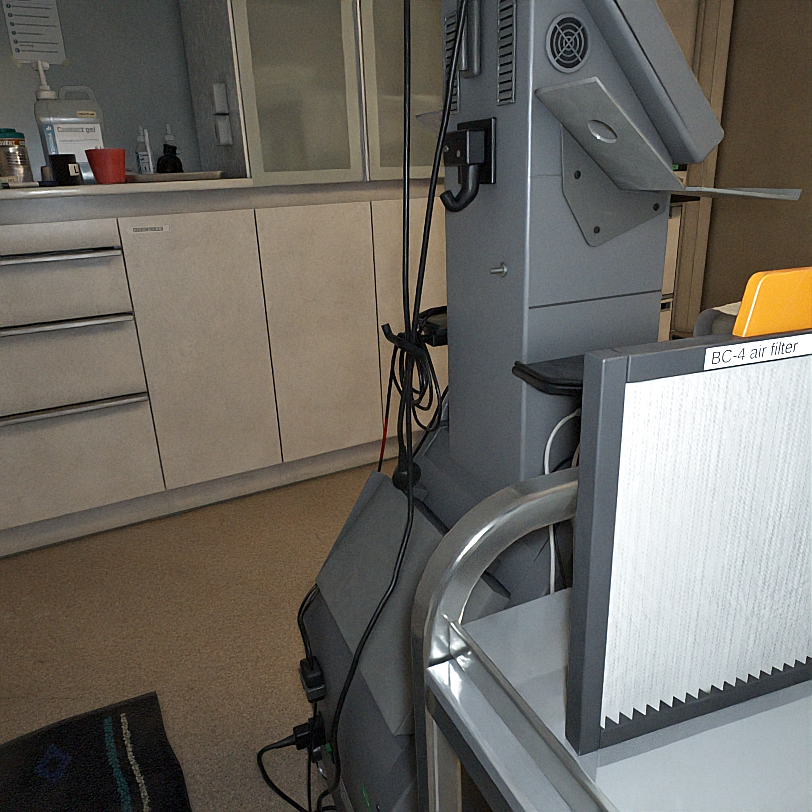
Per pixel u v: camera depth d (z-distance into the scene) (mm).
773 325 284
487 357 798
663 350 267
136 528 2033
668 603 316
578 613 306
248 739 1257
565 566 703
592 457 275
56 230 1693
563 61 634
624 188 696
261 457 2139
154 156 2173
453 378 897
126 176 1843
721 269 3840
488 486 853
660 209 730
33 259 1662
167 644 1522
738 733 337
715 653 337
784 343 284
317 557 1840
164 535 1986
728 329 1377
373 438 2319
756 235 3610
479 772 348
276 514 2081
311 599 1022
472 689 372
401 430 858
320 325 2107
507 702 336
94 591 1730
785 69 3306
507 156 685
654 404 278
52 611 1656
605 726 329
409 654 766
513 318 727
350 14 1882
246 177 1882
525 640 408
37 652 1514
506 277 727
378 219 2098
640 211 720
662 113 676
